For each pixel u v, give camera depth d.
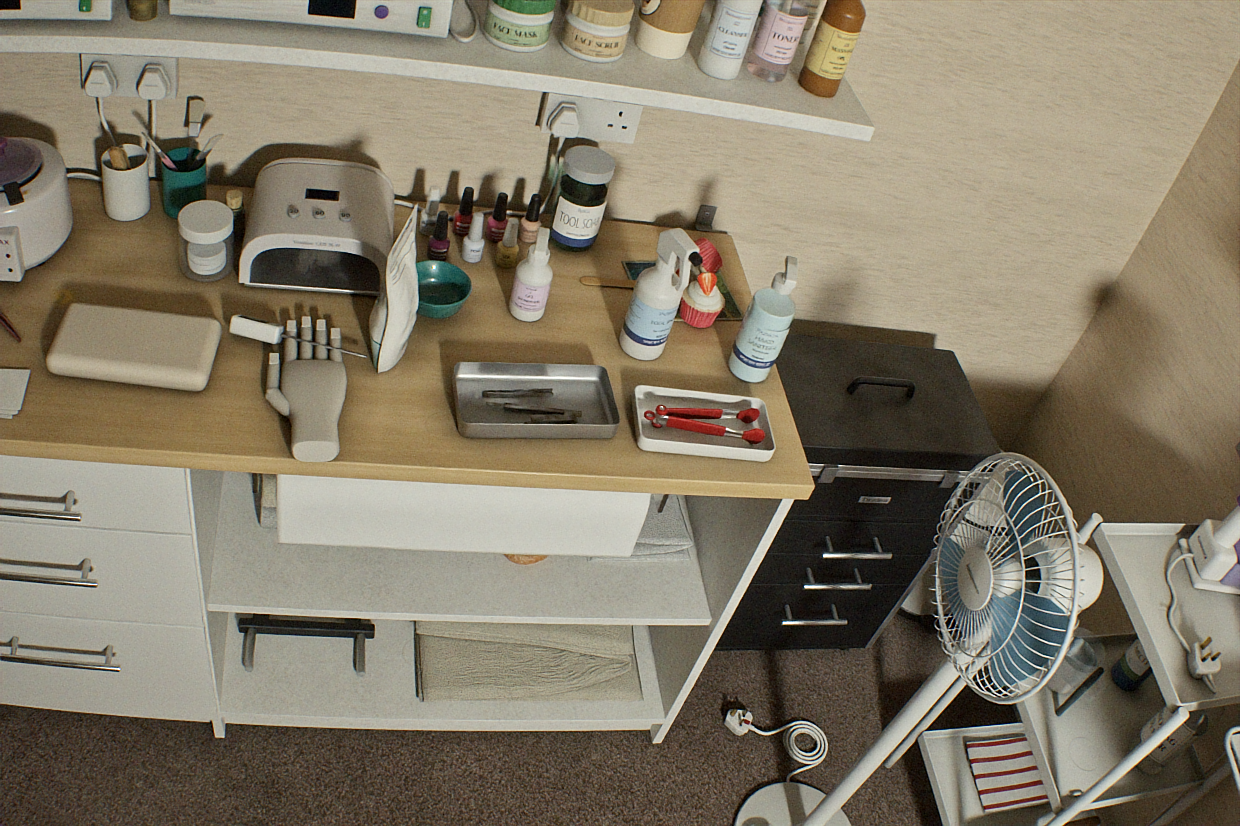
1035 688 1.214
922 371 1.916
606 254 1.684
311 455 1.253
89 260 1.405
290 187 1.458
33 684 1.574
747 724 2.048
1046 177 1.826
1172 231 1.871
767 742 2.060
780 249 1.872
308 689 1.802
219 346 1.354
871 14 1.554
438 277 1.515
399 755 1.861
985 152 1.771
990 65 1.642
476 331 1.490
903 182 1.798
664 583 1.768
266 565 1.604
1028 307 2.063
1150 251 1.935
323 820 1.737
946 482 1.819
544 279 1.481
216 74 1.471
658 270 1.442
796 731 2.078
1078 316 2.102
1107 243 1.963
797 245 1.871
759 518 1.574
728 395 1.483
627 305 1.608
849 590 2.042
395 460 1.296
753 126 1.679
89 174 1.516
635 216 1.778
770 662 2.198
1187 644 1.399
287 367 1.329
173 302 1.389
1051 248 1.954
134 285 1.393
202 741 1.775
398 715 1.812
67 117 1.469
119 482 1.260
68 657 1.526
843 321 2.022
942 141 1.744
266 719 1.817
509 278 1.587
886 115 1.693
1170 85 1.701
